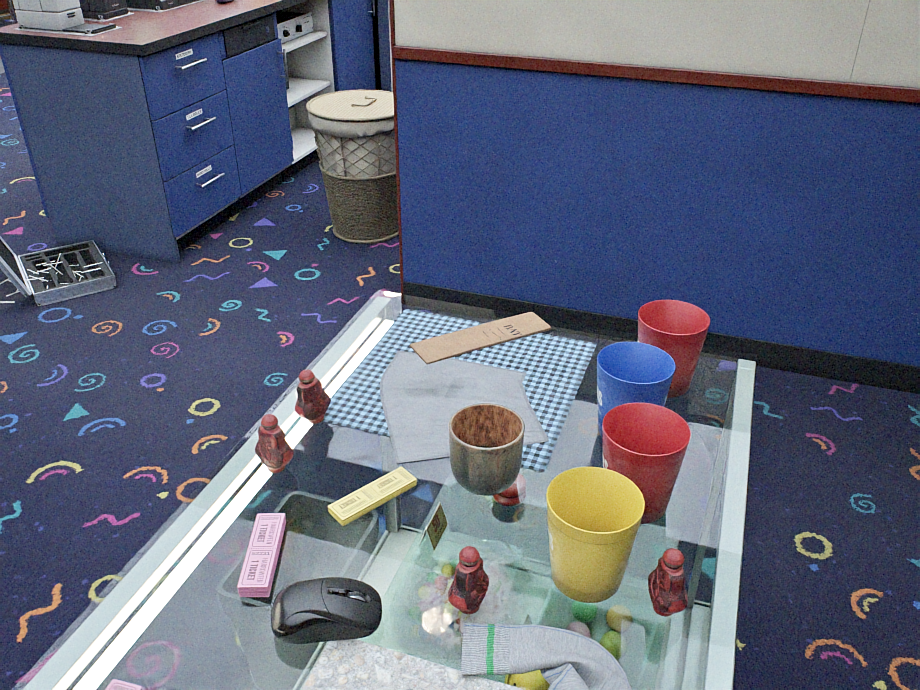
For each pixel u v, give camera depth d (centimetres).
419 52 266.5
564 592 80.5
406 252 308.0
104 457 240.6
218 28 340.6
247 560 82.7
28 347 291.9
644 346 101.1
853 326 266.1
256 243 367.0
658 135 255.9
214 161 357.6
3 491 228.0
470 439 96.2
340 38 446.6
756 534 215.3
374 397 109.0
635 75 248.1
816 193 249.2
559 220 281.2
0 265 302.8
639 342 108.1
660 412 90.2
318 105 346.5
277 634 74.5
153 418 256.8
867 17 222.5
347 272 343.0
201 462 238.9
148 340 296.3
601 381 97.2
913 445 247.1
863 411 261.6
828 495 228.1
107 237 355.0
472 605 76.7
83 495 226.8
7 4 731.8
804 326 271.5
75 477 233.1
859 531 216.4
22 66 323.9
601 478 81.5
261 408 261.5
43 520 218.5
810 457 242.1
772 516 221.0
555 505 81.1
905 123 231.8
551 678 71.4
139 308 316.3
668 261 275.7
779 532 215.9
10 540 212.2
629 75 248.6
